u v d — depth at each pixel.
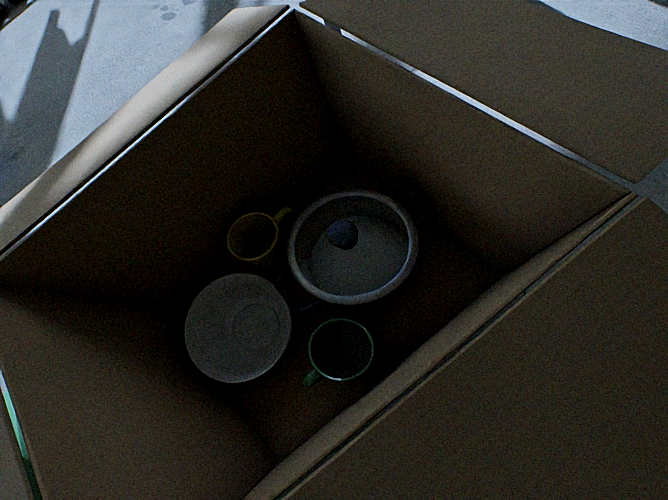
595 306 0.176
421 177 0.385
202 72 0.314
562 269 0.176
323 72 0.359
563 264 0.177
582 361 0.175
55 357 0.309
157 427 0.333
